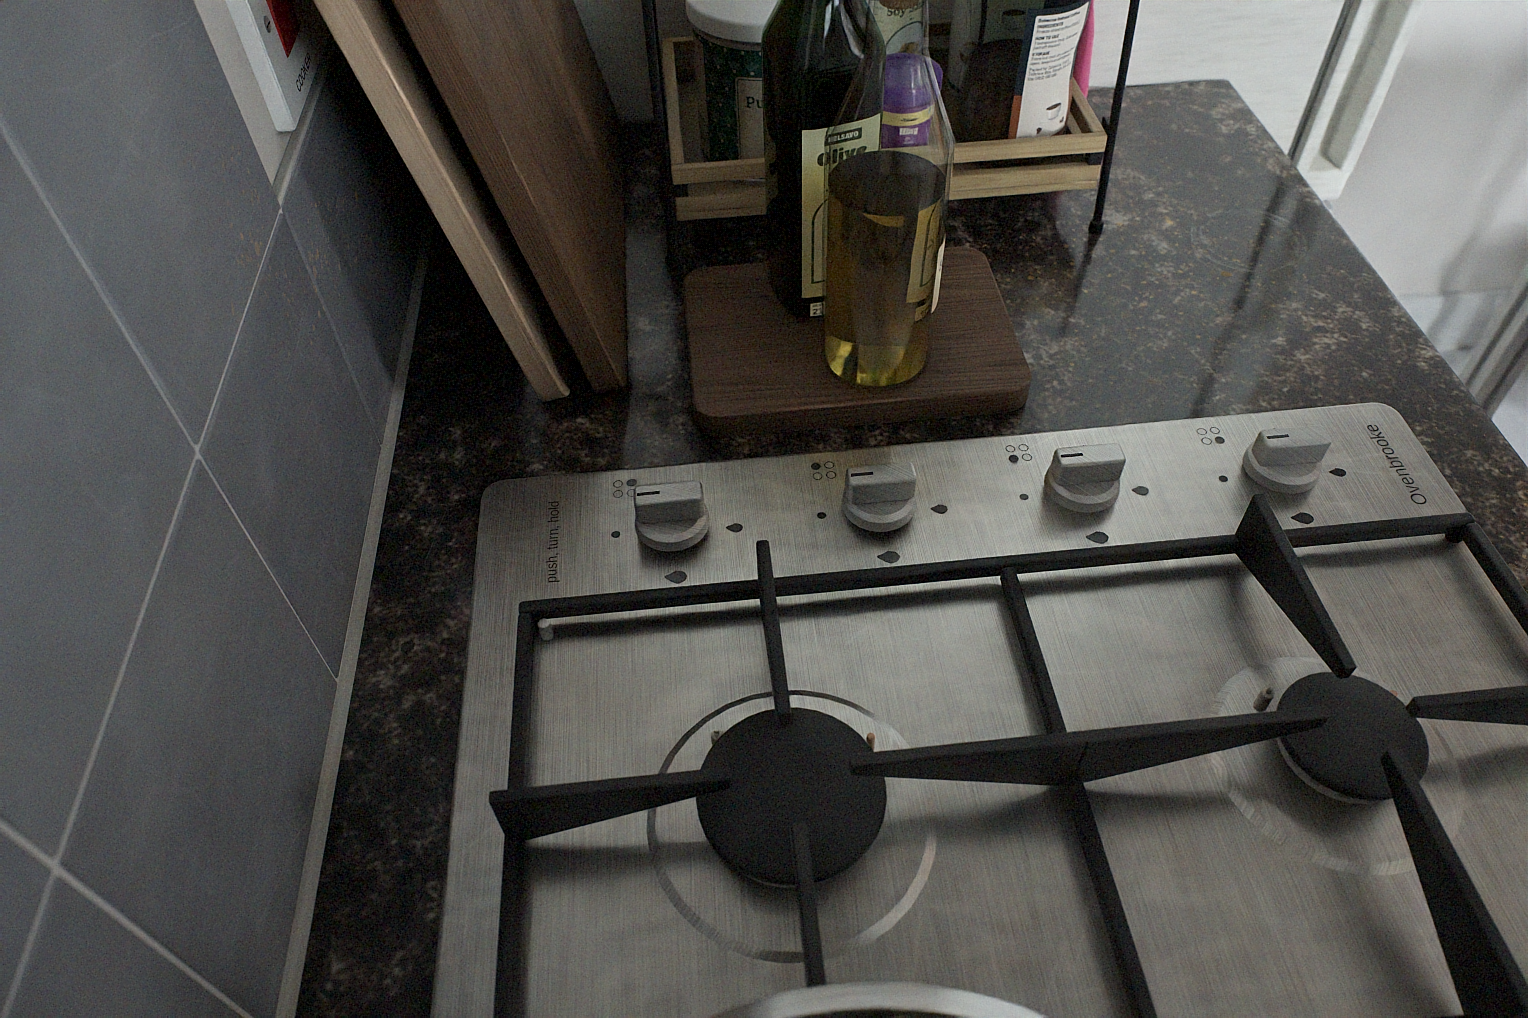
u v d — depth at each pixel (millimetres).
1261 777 449
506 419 614
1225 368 627
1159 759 434
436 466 591
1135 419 601
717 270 670
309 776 452
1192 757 437
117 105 347
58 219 311
